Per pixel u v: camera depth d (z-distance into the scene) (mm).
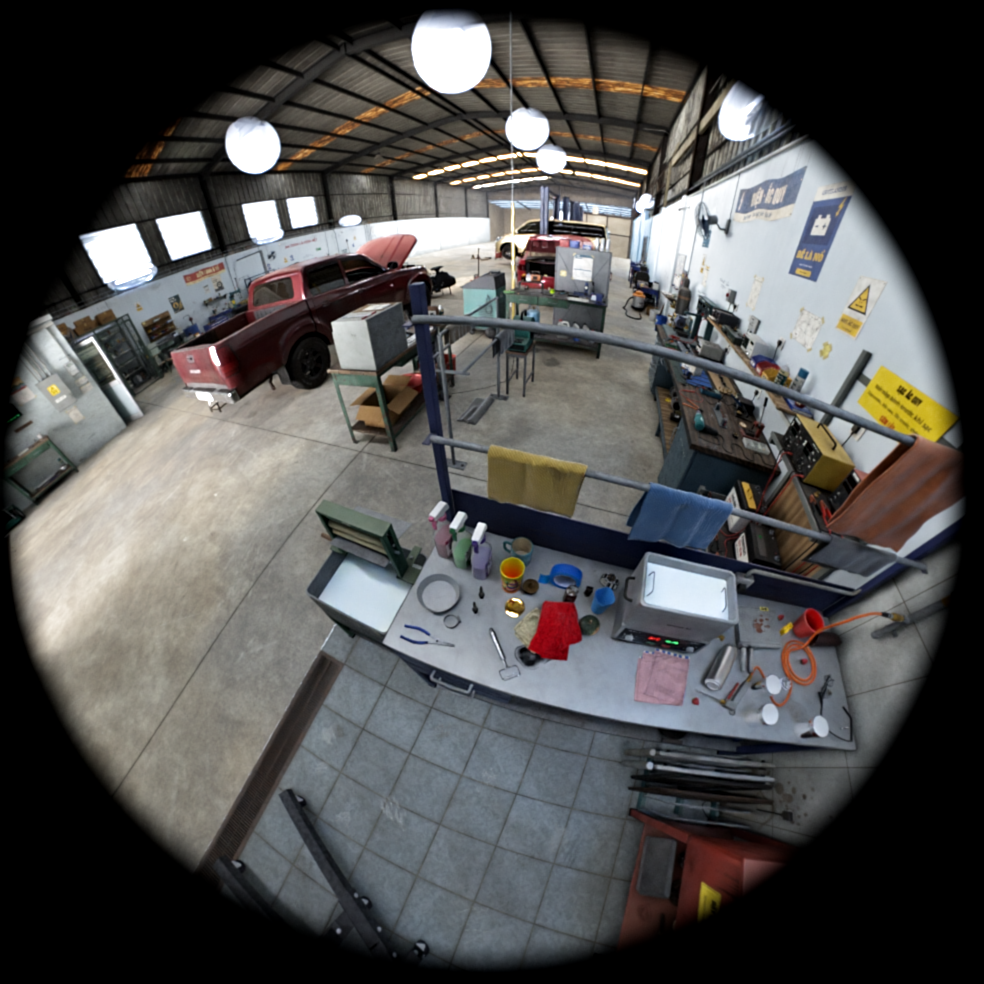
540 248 6279
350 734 1372
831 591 784
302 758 1236
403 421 3073
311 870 824
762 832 657
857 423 396
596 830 984
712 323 2366
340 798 1108
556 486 879
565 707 815
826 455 871
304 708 1450
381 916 714
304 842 844
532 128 6695
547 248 6221
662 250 6353
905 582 546
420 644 981
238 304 8858
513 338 2952
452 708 1511
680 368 2411
